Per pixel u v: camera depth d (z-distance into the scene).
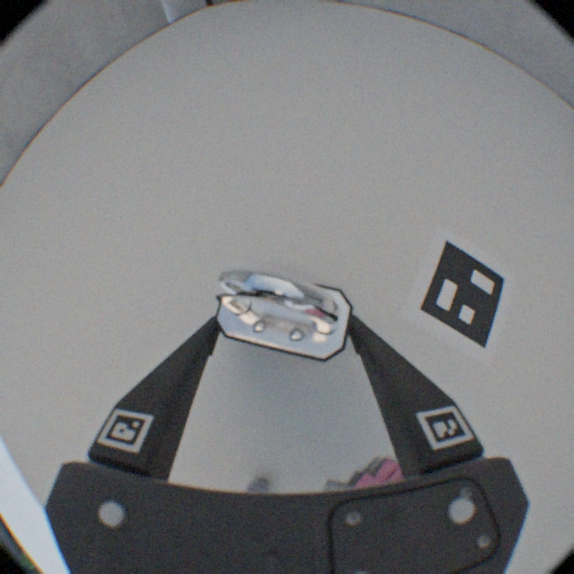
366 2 0.332
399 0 0.293
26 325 0.200
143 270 0.195
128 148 0.244
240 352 0.170
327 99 0.228
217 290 0.090
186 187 0.212
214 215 0.200
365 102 0.223
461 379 0.149
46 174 0.273
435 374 0.153
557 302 0.149
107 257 0.204
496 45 0.256
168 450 0.065
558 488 0.100
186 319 0.180
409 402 0.074
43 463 0.156
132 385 0.171
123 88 0.309
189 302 0.183
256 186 0.203
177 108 0.253
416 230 0.180
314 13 0.331
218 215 0.200
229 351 0.171
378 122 0.212
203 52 0.304
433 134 0.204
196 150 0.224
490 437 0.134
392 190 0.190
